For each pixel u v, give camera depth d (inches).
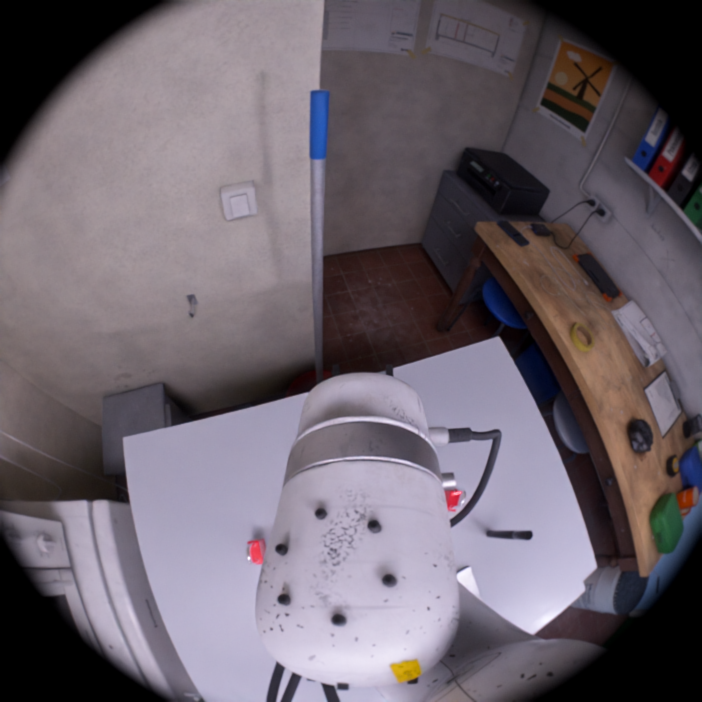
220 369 43.32
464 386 22.99
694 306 25.53
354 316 68.87
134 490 16.45
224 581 14.38
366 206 67.93
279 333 40.56
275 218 24.95
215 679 9.75
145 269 23.71
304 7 9.59
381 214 71.45
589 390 29.71
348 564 2.93
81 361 29.43
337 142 50.94
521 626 12.99
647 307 36.17
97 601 11.64
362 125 48.73
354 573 2.83
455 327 69.80
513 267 39.06
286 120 17.29
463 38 32.46
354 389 6.45
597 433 30.00
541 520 17.57
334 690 2.60
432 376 23.23
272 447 19.53
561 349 33.60
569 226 49.33
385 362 63.57
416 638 2.17
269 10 9.20
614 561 23.67
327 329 66.54
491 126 53.18
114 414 35.35
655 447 25.68
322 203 17.55
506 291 43.92
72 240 17.05
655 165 19.81
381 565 2.89
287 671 11.19
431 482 4.37
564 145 41.95
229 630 12.44
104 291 23.25
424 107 47.21
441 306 72.67
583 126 34.99
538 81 38.23
